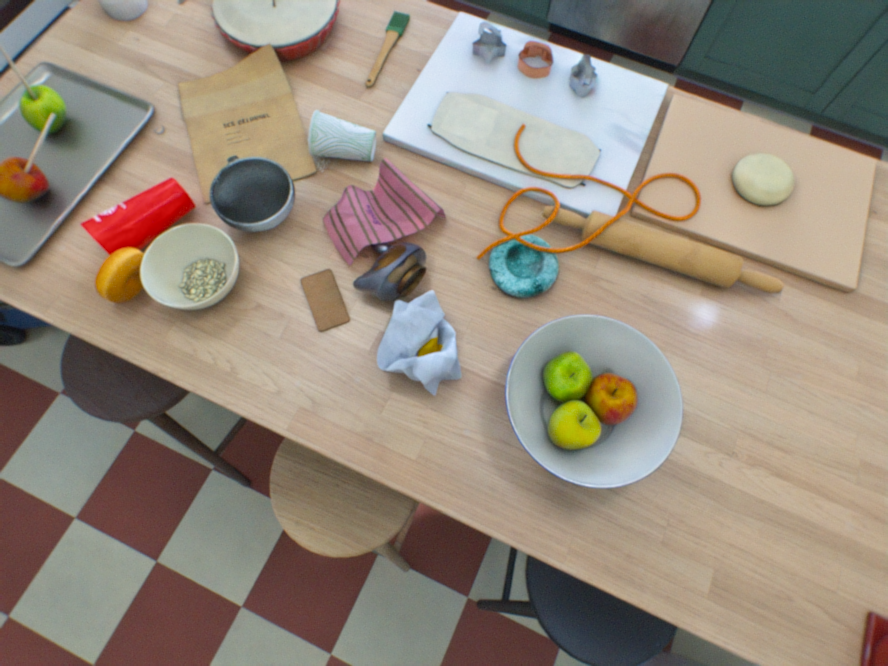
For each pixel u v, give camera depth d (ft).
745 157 3.027
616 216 2.785
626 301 2.840
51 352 5.794
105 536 5.154
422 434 2.565
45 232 2.900
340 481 3.364
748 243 2.915
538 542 2.405
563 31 7.549
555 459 2.411
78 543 5.127
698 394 2.667
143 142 3.132
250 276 2.841
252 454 5.460
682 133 3.174
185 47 3.401
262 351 2.694
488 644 4.904
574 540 2.411
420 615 4.976
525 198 3.056
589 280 2.879
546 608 3.128
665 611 2.317
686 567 2.382
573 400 2.439
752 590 2.355
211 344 2.701
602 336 2.544
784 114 7.201
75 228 2.919
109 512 5.232
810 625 2.311
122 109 3.208
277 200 2.914
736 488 2.509
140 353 2.676
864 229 2.965
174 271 2.763
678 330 2.787
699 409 2.640
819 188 3.056
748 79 6.791
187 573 5.056
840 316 2.838
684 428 2.604
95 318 2.736
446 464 2.517
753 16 6.145
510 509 2.452
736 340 2.775
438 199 3.039
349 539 3.237
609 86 3.282
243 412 2.582
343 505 3.312
